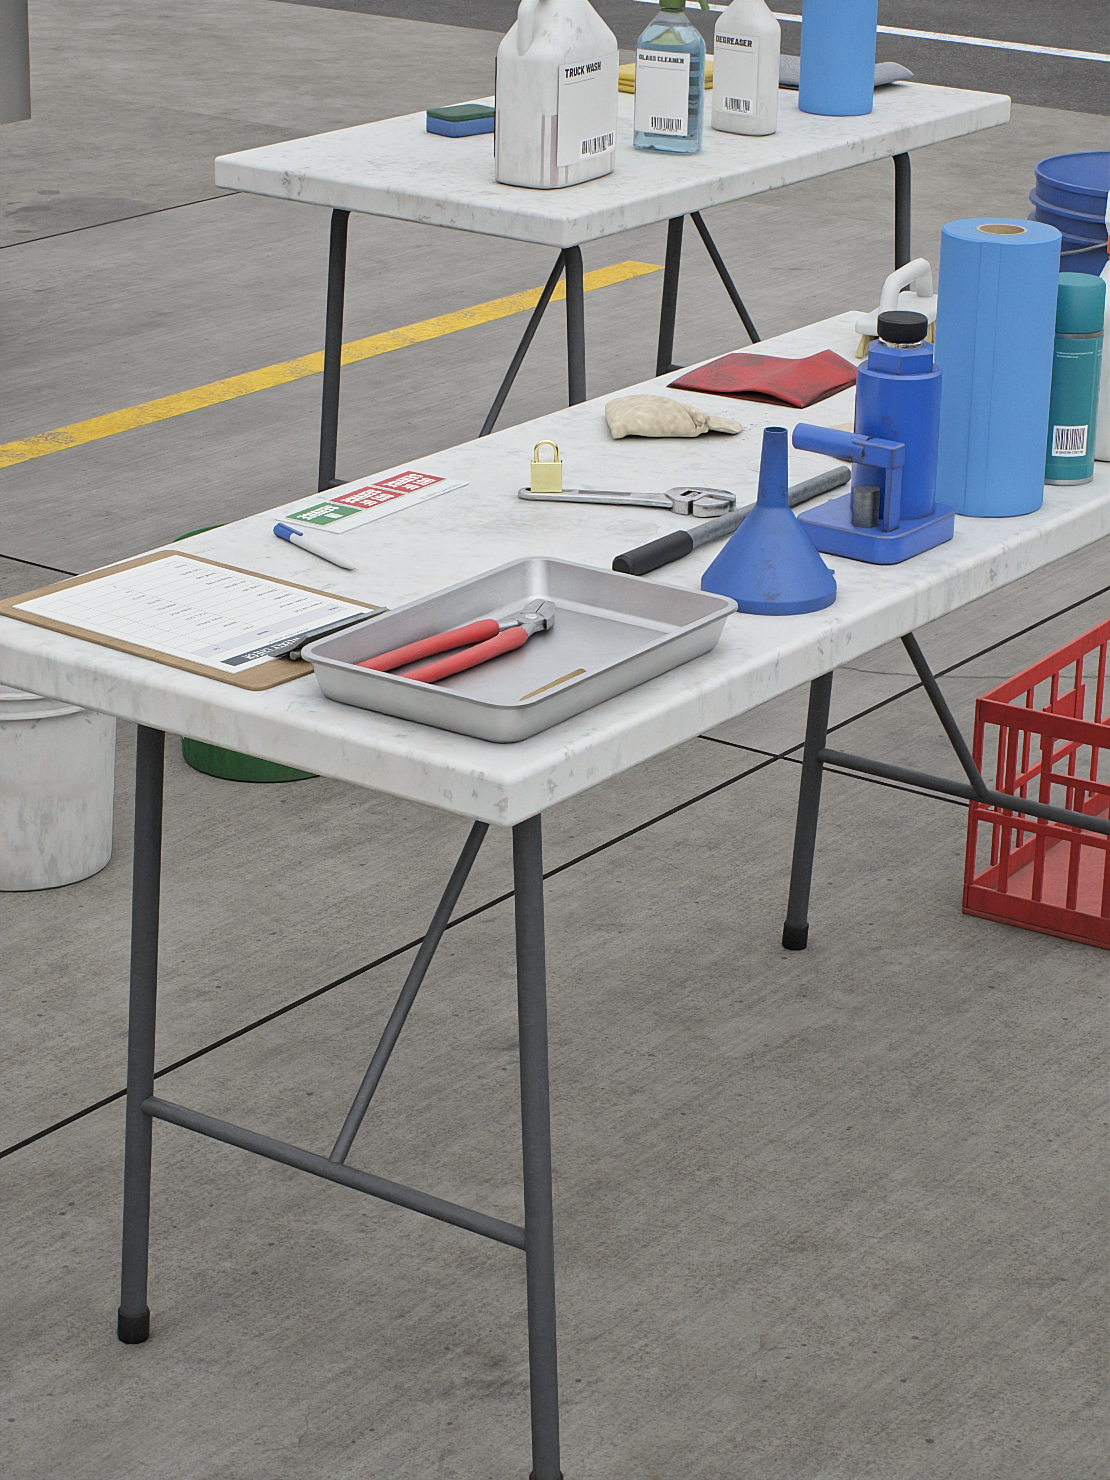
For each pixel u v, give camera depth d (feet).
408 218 15.760
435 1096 12.774
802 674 10.049
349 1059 13.045
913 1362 11.093
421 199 15.687
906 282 13.049
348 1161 12.283
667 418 11.907
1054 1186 12.228
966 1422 10.767
